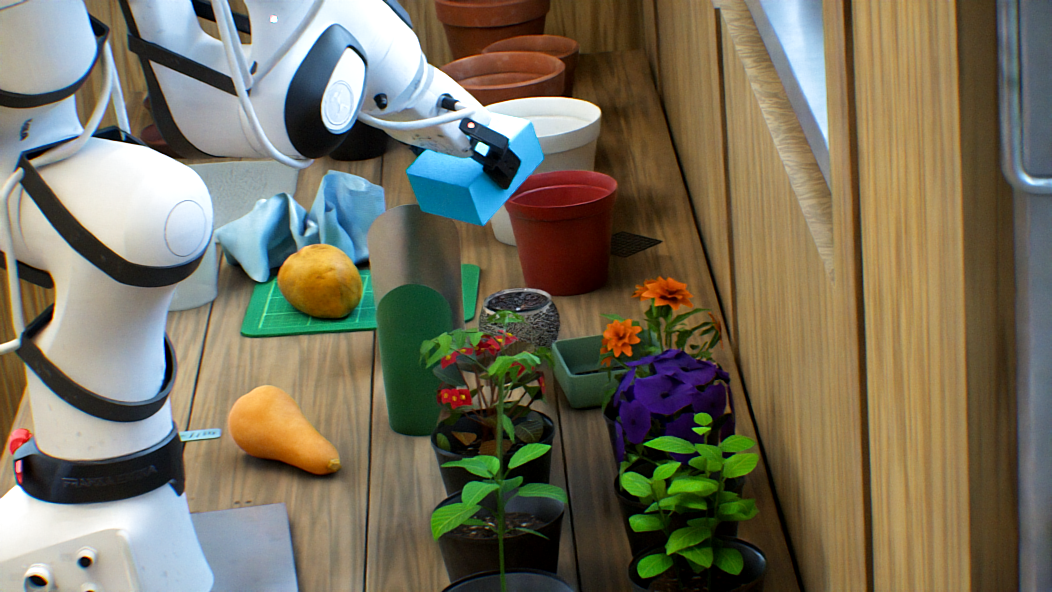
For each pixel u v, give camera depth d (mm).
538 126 3153
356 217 3042
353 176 3110
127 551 2210
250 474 2551
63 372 2178
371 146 3424
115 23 3846
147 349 2192
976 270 1344
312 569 2352
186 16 2357
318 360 2807
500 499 2052
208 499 2505
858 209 1713
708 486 2035
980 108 1317
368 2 2383
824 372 1988
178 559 2254
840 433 1919
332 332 2879
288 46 2280
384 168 3391
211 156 2399
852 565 1910
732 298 2701
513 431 2172
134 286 2121
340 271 2882
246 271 3026
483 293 2954
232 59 2225
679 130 3321
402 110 2473
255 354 2836
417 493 2484
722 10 2594
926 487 1527
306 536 2415
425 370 2582
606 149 3395
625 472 2227
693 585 2109
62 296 2145
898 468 1636
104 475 2202
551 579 2105
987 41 1306
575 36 3878
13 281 2169
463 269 3017
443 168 2583
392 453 2572
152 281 2115
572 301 2911
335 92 2332
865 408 1757
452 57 3881
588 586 2284
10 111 2092
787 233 2165
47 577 2206
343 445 2598
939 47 1356
